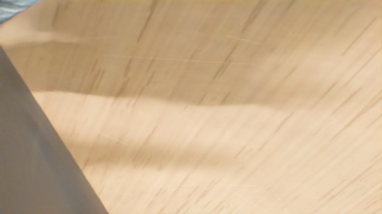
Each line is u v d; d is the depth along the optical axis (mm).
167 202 197
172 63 143
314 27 134
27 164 68
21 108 72
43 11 129
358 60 143
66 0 126
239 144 171
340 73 146
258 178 186
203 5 128
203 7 128
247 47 139
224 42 137
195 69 144
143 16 130
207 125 163
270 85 150
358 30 135
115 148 171
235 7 129
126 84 149
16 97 72
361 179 187
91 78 147
